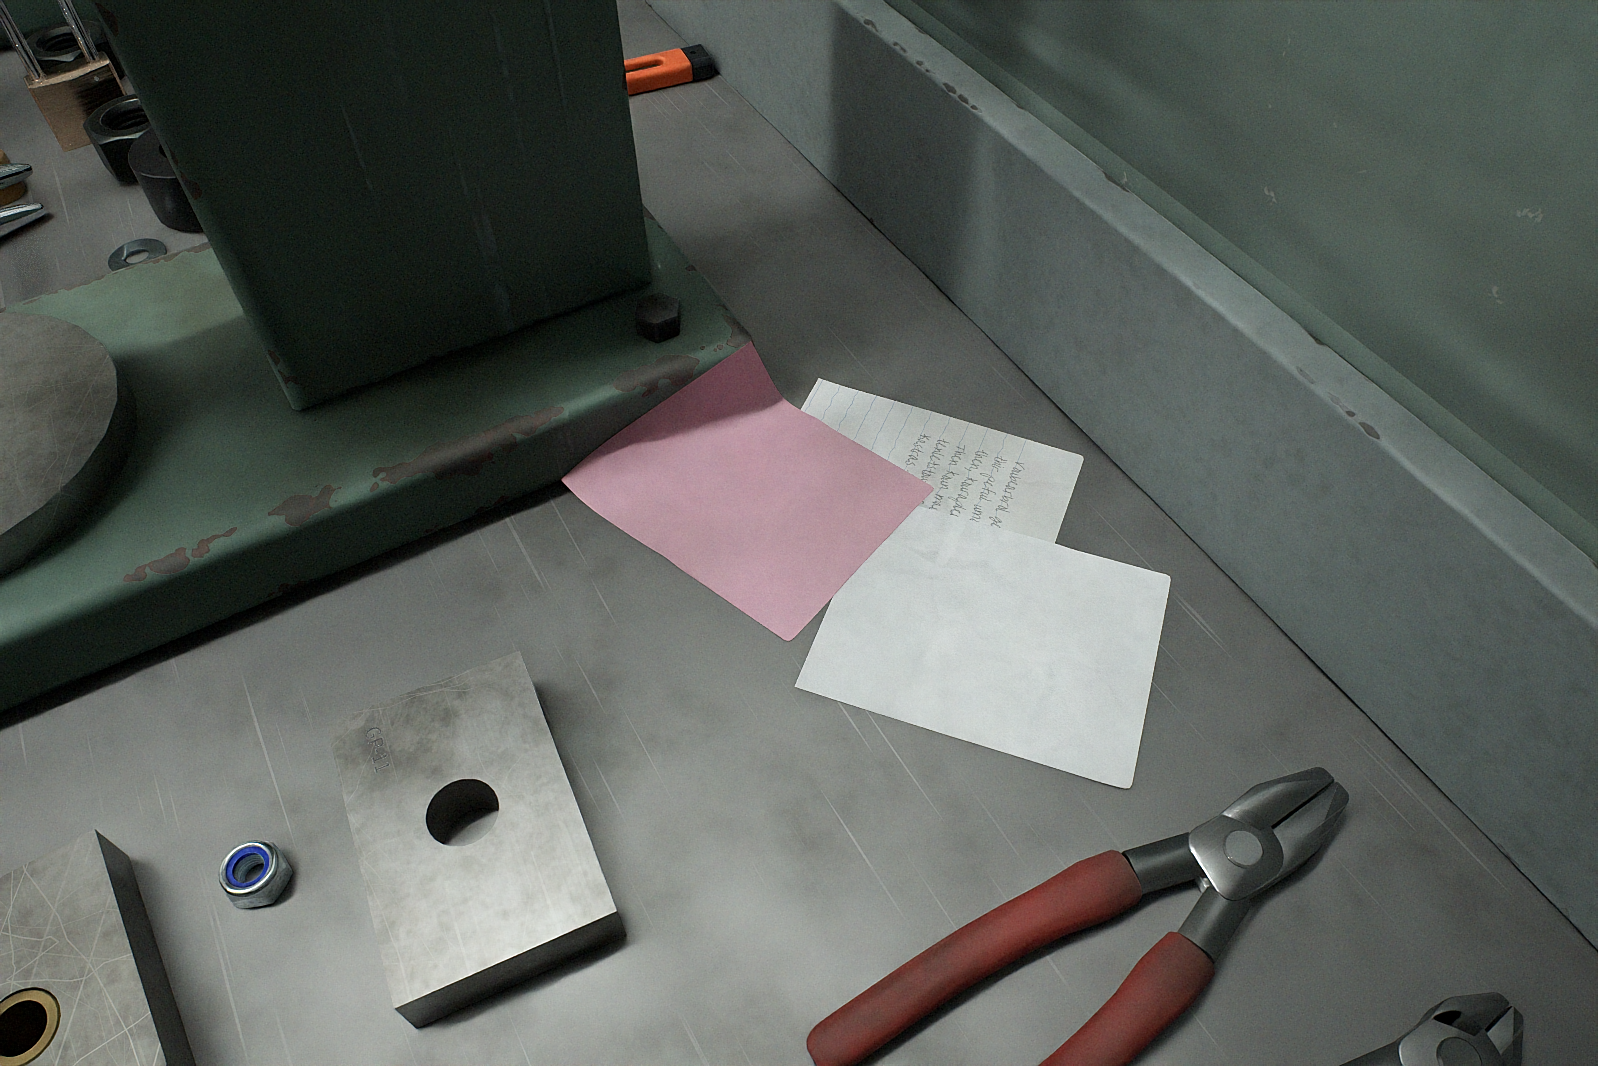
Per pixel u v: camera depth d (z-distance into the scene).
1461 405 0.298
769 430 0.425
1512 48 0.248
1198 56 0.329
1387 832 0.326
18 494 0.339
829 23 0.466
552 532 0.395
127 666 0.359
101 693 0.353
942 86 0.414
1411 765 0.339
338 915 0.309
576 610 0.374
